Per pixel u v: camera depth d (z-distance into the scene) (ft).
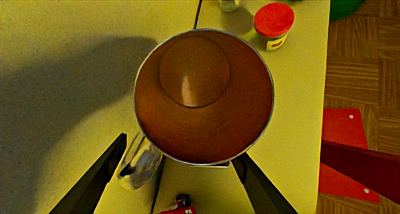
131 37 0.986
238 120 0.399
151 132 0.323
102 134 0.886
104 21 0.808
